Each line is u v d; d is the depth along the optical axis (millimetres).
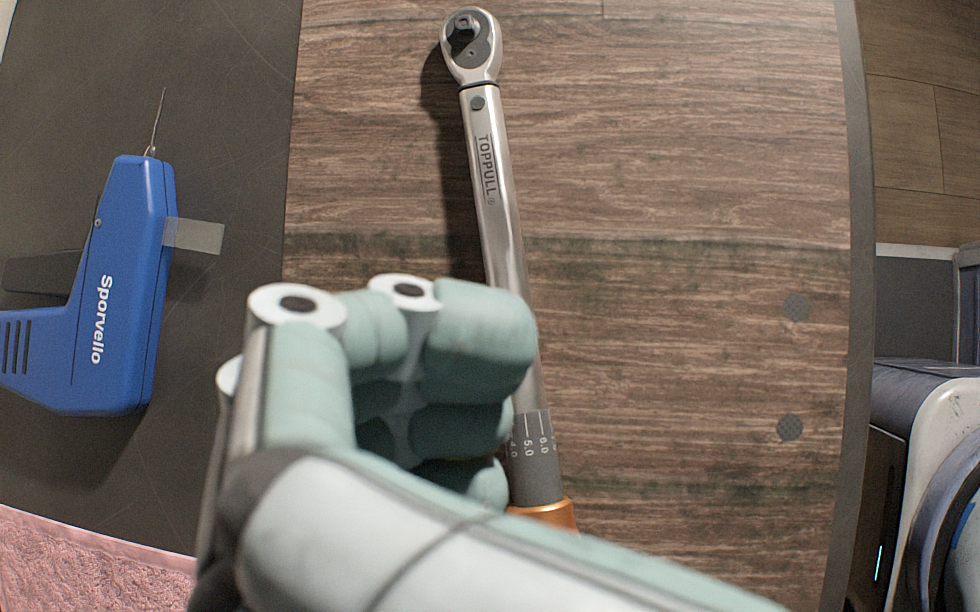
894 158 1092
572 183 307
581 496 305
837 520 284
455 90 317
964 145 1060
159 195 326
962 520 449
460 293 145
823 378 286
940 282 913
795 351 288
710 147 295
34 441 364
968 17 1044
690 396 297
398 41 322
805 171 287
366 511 79
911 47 1078
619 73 303
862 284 283
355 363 131
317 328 121
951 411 510
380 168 323
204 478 341
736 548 292
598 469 304
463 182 316
